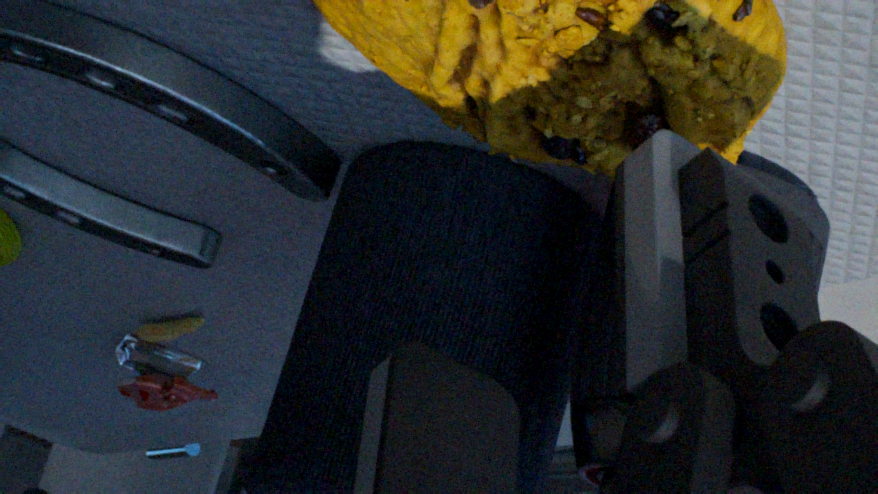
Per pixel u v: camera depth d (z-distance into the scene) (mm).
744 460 123
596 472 244
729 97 196
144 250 375
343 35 234
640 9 185
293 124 287
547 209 275
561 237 275
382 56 226
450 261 266
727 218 144
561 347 275
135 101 279
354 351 262
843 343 111
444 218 269
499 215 270
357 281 270
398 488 176
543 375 270
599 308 241
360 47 230
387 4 210
